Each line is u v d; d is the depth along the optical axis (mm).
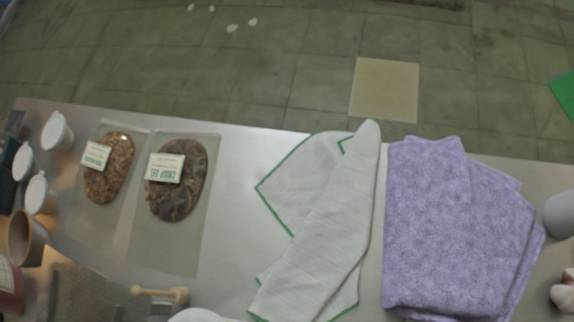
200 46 1621
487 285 333
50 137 406
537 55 1609
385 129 1421
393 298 338
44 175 420
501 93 1504
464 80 1530
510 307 357
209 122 464
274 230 402
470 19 1699
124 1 1818
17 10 1978
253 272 379
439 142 436
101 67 1585
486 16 1713
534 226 399
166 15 1733
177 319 250
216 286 370
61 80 1559
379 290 373
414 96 1489
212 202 415
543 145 1393
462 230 370
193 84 1519
